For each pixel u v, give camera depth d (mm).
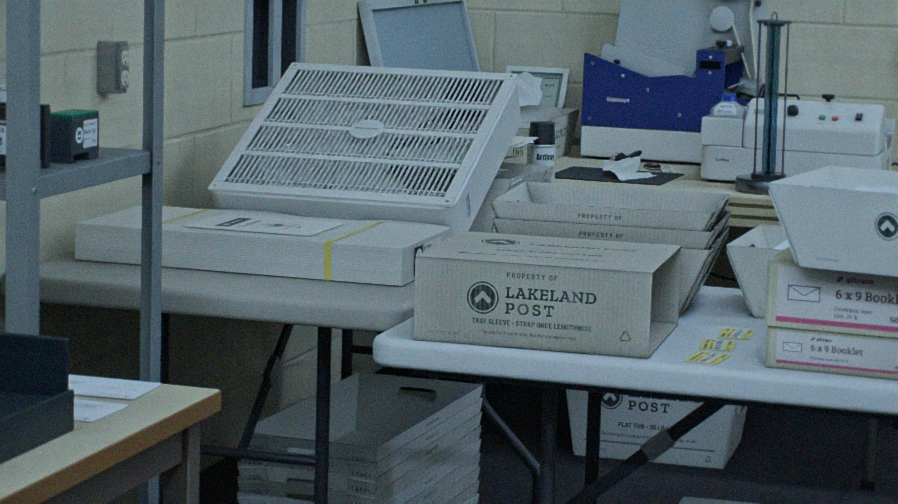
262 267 4105
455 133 4549
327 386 4126
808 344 3390
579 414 5833
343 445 4357
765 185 5514
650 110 6123
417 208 4353
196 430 3028
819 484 5642
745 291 3831
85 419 2843
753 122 5687
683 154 6112
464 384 4948
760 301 3826
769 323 3402
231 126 5078
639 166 6058
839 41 6396
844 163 5629
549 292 3474
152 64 3546
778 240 4081
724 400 3435
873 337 3355
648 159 6145
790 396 3360
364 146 4557
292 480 4433
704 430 5753
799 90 6447
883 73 6371
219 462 5141
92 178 3344
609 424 5818
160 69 3530
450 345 3515
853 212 3265
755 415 6396
